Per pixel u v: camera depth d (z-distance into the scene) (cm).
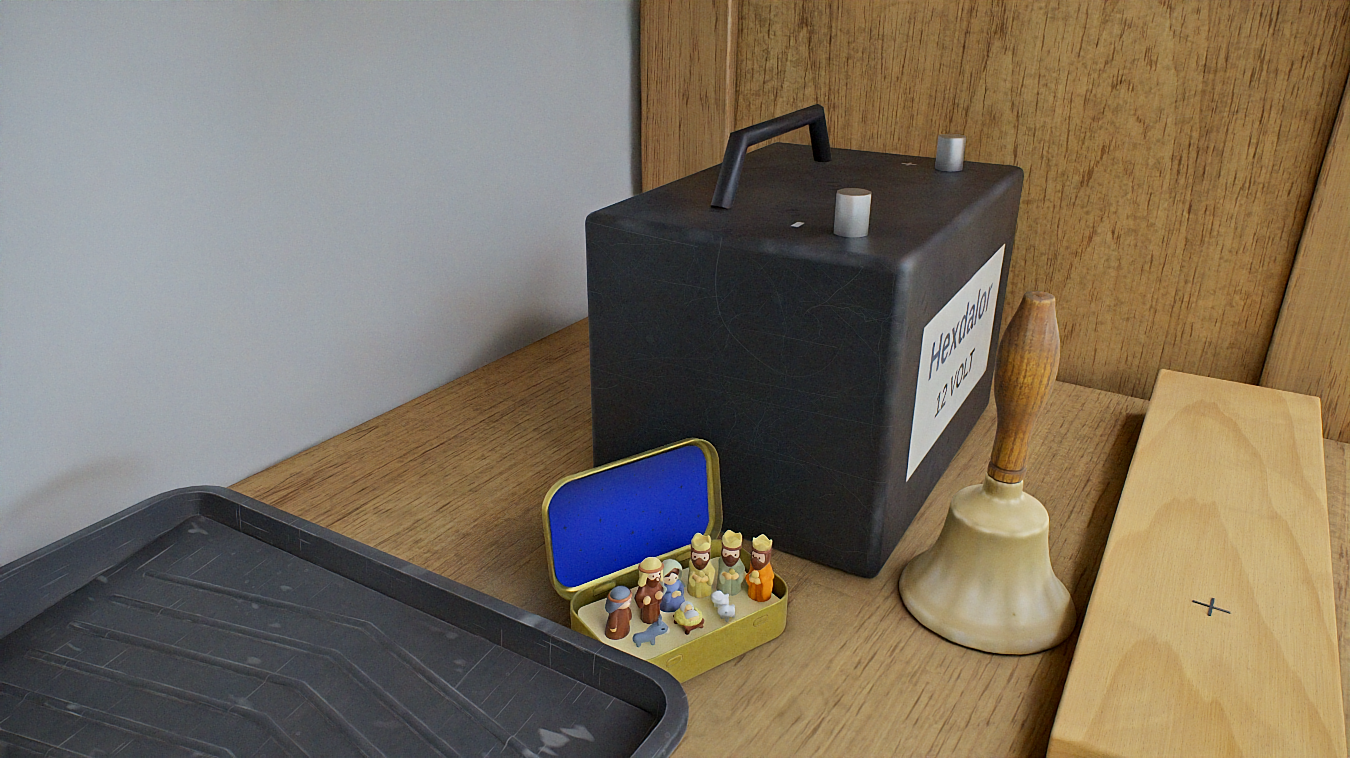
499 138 72.5
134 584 40.9
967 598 44.8
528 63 73.3
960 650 44.4
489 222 73.6
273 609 39.0
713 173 58.6
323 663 36.3
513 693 34.4
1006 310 73.7
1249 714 35.7
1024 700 41.5
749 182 56.4
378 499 56.2
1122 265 68.1
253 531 43.4
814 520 49.2
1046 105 67.3
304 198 59.5
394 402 69.5
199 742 33.5
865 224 45.7
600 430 54.5
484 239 73.6
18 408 48.6
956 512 45.3
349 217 62.6
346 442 62.7
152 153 51.2
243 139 55.3
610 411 53.6
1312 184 60.7
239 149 55.2
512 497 56.5
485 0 68.3
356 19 59.8
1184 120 63.2
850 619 46.4
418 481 58.1
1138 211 66.4
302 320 61.3
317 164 59.7
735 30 77.8
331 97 59.5
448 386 70.7
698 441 47.8
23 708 35.6
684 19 79.0
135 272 51.9
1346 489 57.9
